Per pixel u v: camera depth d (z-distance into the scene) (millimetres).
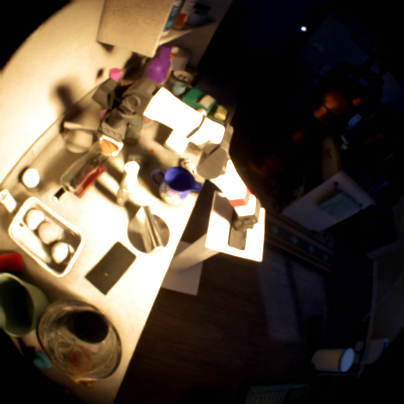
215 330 1439
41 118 558
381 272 2377
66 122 649
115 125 519
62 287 494
